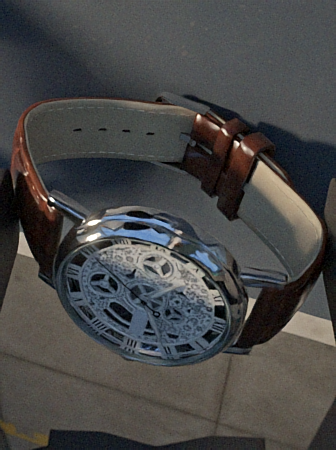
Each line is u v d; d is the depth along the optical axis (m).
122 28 0.170
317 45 0.157
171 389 1.243
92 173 0.204
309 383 1.111
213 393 1.210
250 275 0.134
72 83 0.185
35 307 1.215
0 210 0.145
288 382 1.126
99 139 0.177
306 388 1.121
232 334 0.138
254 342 0.149
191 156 0.181
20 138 0.153
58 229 0.143
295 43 0.158
